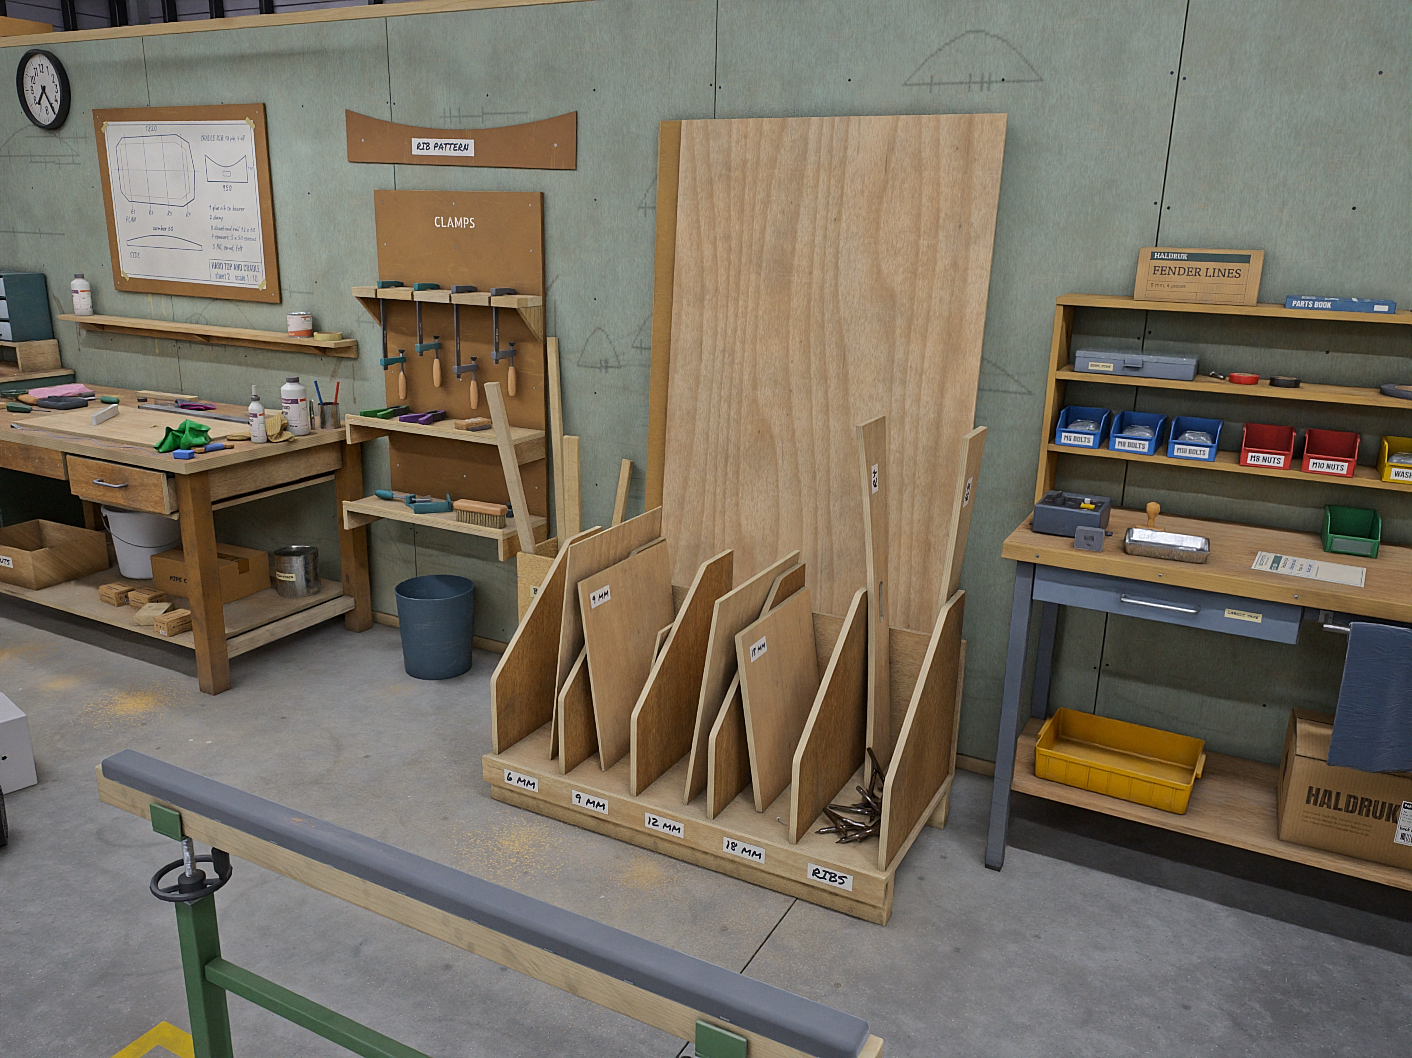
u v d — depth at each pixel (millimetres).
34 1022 2157
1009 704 2608
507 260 3533
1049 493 2654
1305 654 2710
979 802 3050
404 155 3646
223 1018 1657
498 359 3524
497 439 3328
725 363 3123
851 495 3009
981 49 2730
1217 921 2553
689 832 2672
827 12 2887
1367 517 2557
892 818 2462
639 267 3335
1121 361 2603
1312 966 2405
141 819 2873
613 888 2625
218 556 4043
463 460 3822
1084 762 2622
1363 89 2385
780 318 3022
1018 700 2595
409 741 3324
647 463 3336
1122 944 2464
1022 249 2797
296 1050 2101
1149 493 2793
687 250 3121
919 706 2528
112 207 4385
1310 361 2555
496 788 2996
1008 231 2803
